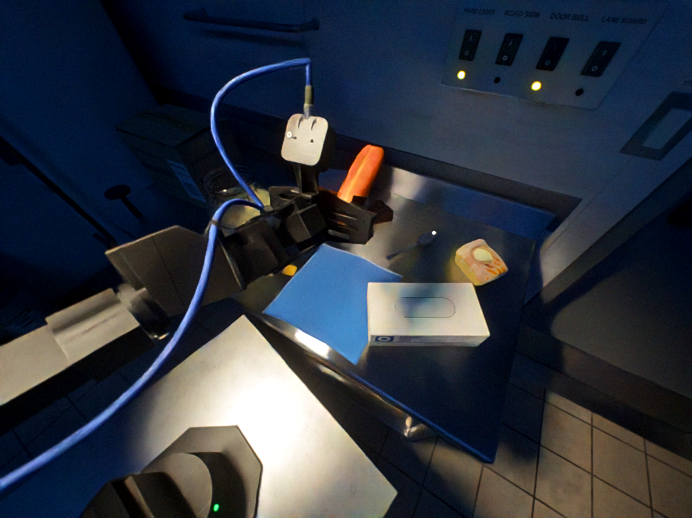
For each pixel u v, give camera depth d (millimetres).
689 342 848
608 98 494
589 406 1223
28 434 1186
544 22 441
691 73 426
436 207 831
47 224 1316
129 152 981
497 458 1106
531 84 504
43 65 733
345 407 1237
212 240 183
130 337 155
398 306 533
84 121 850
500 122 612
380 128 783
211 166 763
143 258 166
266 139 1029
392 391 490
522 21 453
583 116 530
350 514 389
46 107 782
